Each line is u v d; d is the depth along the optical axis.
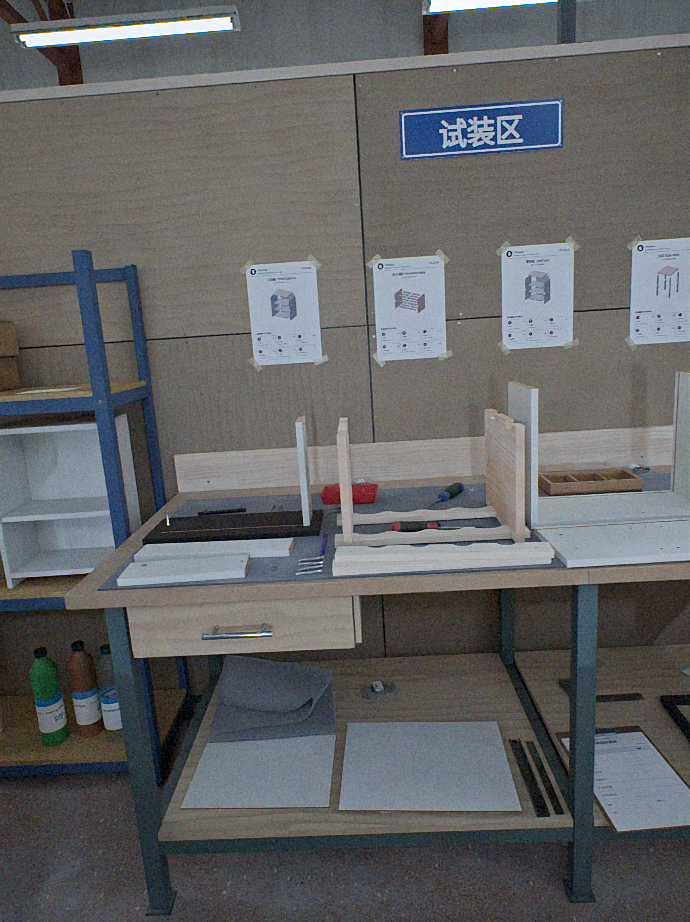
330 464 1.903
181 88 1.722
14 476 1.756
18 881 1.489
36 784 1.821
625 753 1.488
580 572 1.137
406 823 1.325
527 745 1.534
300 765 1.522
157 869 1.359
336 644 1.213
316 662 2.002
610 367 1.851
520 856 1.467
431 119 1.719
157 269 1.826
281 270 1.816
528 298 1.814
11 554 1.714
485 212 1.769
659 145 1.720
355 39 4.002
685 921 1.284
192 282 1.831
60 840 1.606
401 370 1.869
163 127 1.744
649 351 1.838
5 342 1.770
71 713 1.995
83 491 1.843
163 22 3.329
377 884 1.418
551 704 1.702
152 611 1.208
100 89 1.725
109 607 1.176
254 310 1.842
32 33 3.354
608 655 1.930
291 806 1.391
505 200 1.761
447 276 1.808
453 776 1.429
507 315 1.826
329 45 4.013
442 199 1.765
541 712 1.672
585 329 1.830
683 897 1.337
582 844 1.317
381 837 1.331
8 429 1.618
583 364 1.851
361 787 1.414
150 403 1.870
